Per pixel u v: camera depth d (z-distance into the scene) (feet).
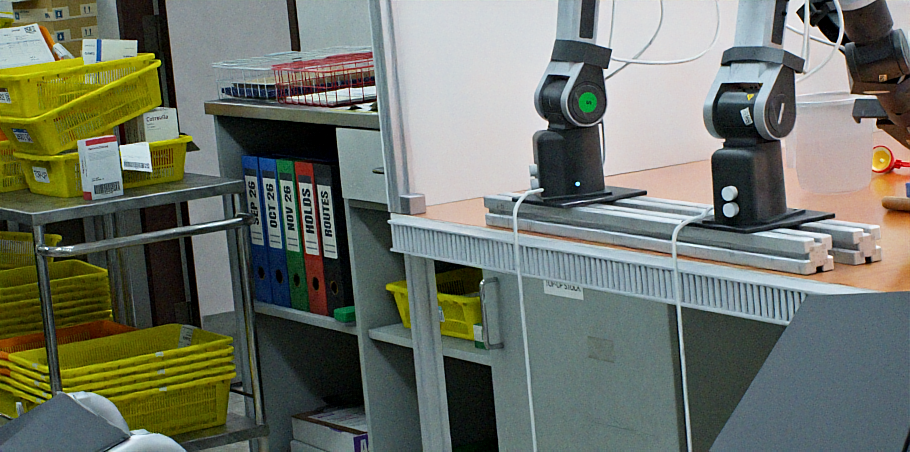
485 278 14.527
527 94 12.165
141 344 17.560
